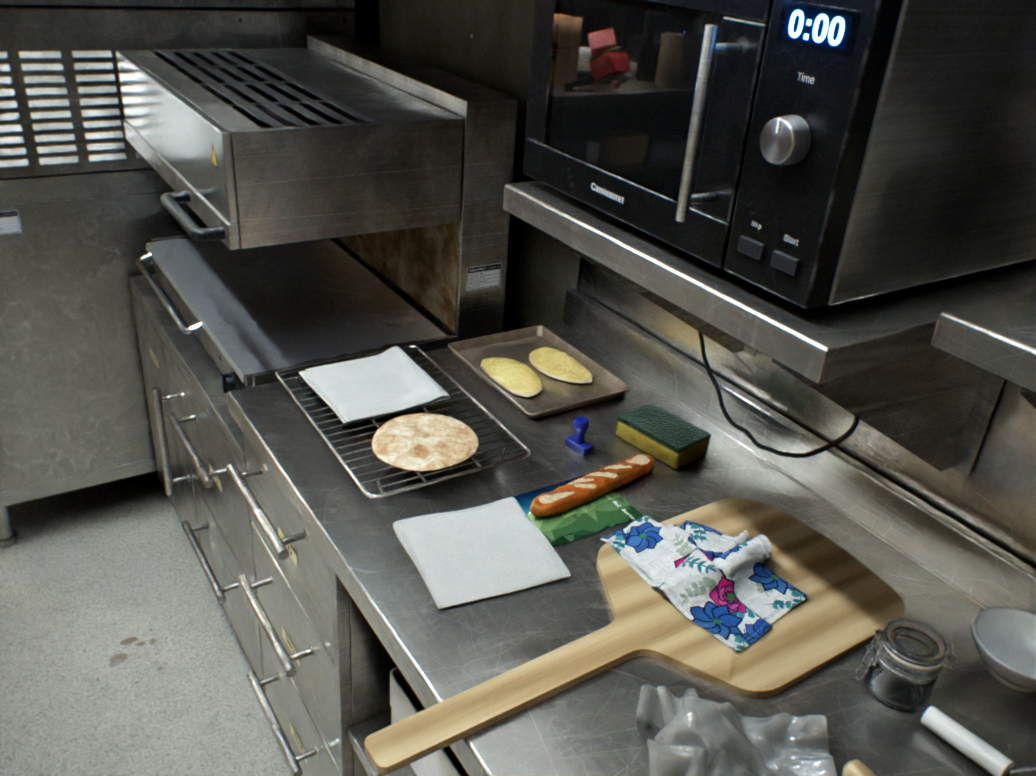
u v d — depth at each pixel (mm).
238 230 1518
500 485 1355
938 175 849
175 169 1765
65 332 2325
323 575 1344
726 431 1532
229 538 1896
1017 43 825
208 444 1884
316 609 1417
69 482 2506
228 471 1512
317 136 1519
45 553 2510
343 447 1355
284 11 2266
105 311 2355
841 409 1347
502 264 1839
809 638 1099
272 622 1706
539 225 1145
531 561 1194
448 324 1879
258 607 1564
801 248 823
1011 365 794
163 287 2220
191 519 2259
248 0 2211
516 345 1783
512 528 1253
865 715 1008
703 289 915
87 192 2209
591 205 1077
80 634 2254
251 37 2251
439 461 1324
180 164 1717
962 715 1019
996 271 1012
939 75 786
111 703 2074
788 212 827
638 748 947
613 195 1037
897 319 869
